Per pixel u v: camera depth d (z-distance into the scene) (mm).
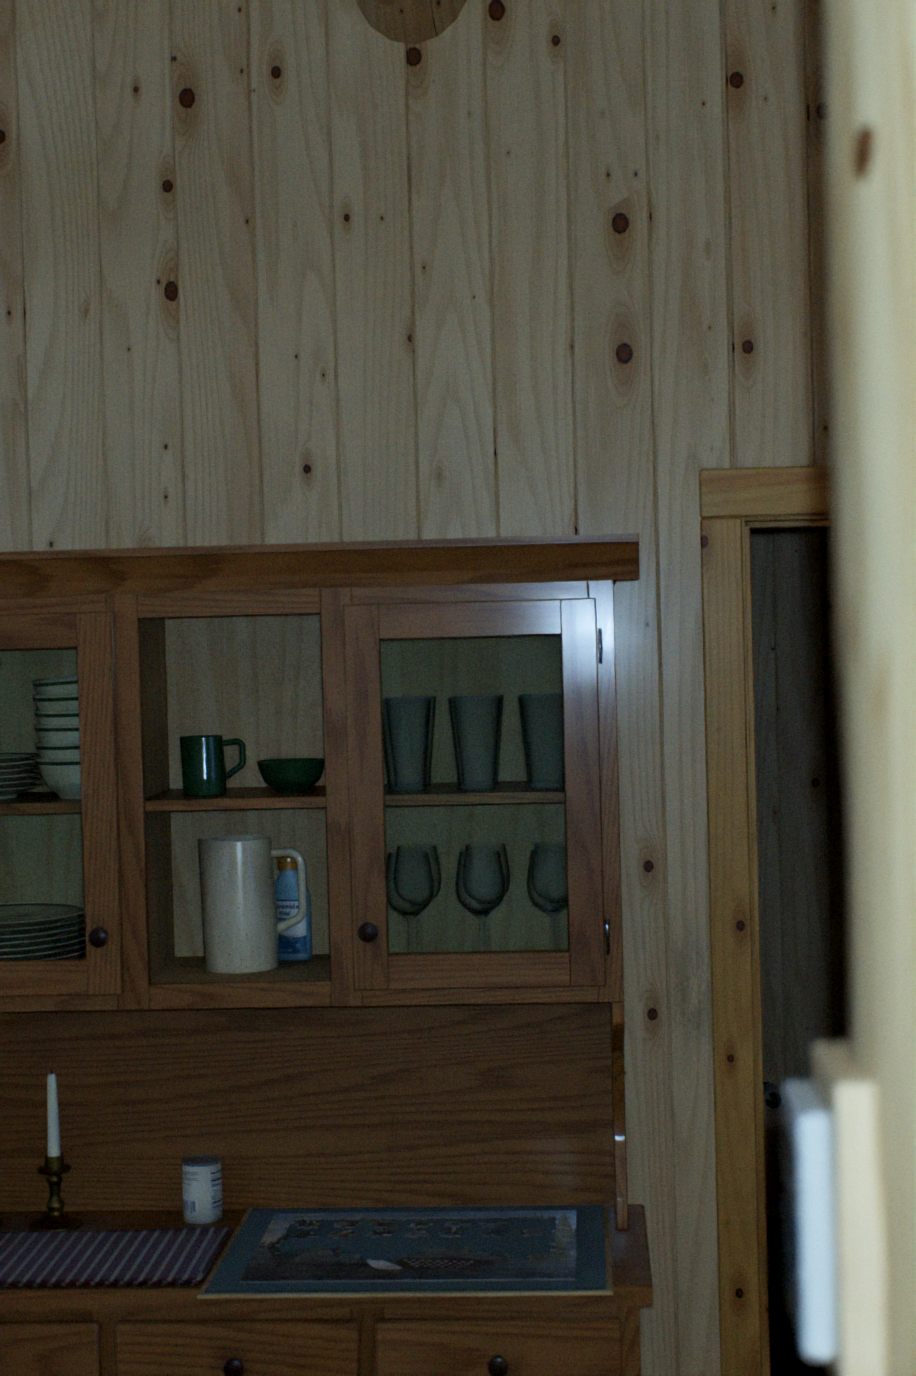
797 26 3521
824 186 3524
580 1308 3177
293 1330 3182
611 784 3260
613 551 3224
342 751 3284
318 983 3295
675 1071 3575
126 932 3311
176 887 3603
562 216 3552
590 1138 3568
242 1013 3598
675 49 3534
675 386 3547
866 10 1129
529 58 3549
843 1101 1157
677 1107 3576
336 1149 3594
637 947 3574
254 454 3593
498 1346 3164
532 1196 3576
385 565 3253
